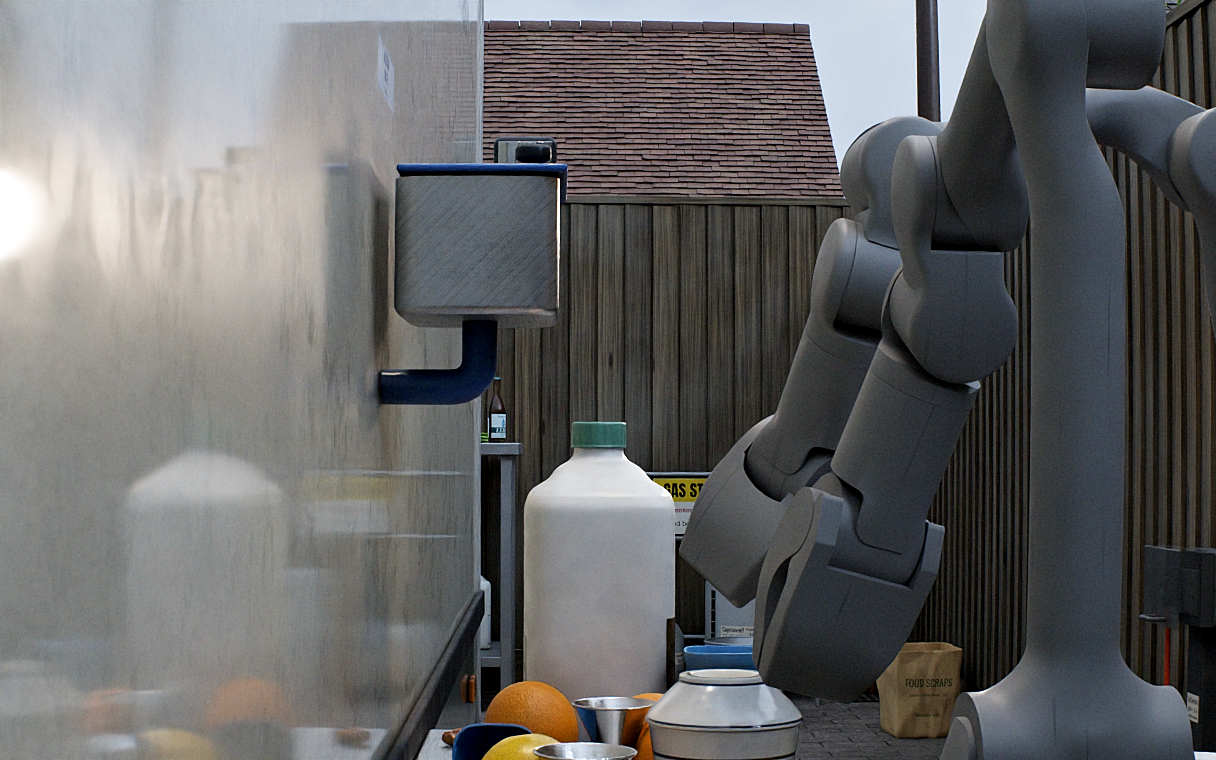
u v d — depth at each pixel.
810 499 1.182
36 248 0.500
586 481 1.672
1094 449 0.903
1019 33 0.892
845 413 1.300
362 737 1.368
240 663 0.837
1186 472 4.019
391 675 1.615
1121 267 0.910
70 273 0.537
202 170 0.742
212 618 0.769
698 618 7.294
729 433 7.309
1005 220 1.110
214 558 0.775
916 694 6.036
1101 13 0.890
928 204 1.105
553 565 1.643
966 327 1.124
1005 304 1.124
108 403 0.587
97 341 0.571
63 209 0.528
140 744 0.628
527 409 7.293
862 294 1.259
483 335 1.516
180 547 0.703
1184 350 4.026
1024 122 0.910
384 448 1.555
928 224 1.111
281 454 0.969
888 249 1.262
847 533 1.166
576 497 1.648
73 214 0.539
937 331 1.125
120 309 0.602
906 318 1.138
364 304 1.387
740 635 6.930
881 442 1.156
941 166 1.104
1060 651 0.908
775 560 1.209
